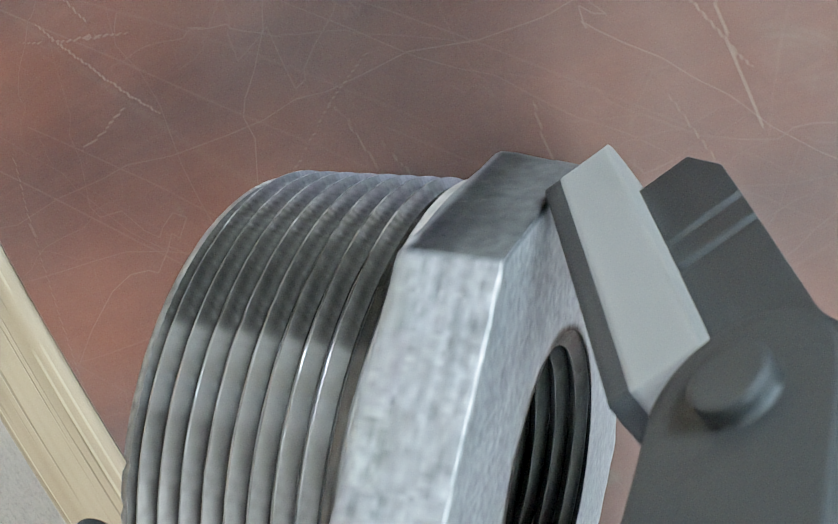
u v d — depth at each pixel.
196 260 0.103
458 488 0.083
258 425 0.092
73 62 0.147
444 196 0.102
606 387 0.068
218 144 0.145
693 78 0.121
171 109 0.145
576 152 0.129
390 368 0.087
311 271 0.096
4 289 0.167
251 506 0.089
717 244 0.080
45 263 0.163
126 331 0.163
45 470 0.180
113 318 0.163
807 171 0.120
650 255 0.076
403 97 0.134
